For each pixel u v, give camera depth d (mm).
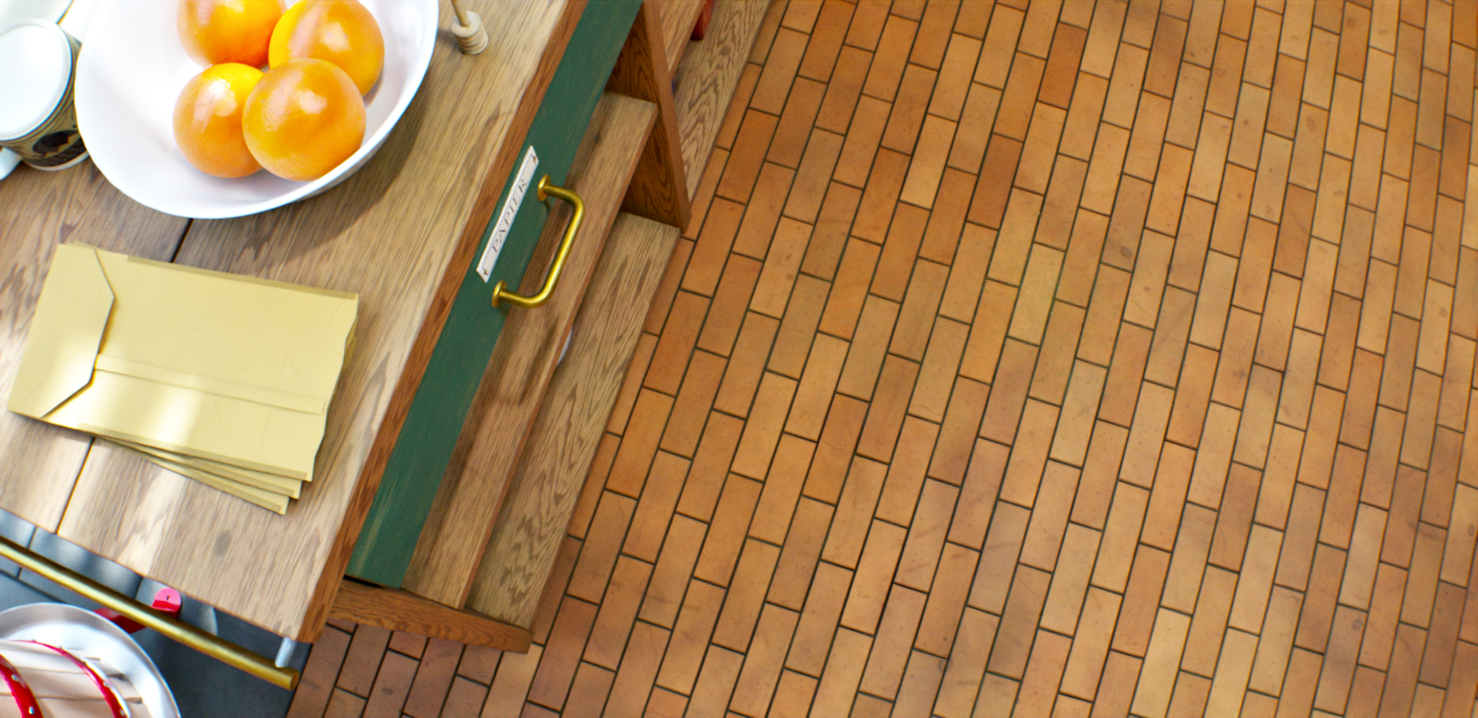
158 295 733
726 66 1650
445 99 786
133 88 731
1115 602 1545
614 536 1581
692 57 1655
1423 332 1644
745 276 1681
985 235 1694
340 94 678
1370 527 1565
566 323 1180
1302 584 1546
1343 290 1664
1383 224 1693
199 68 778
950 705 1513
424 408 801
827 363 1644
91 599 866
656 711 1516
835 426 1619
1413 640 1519
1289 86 1759
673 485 1600
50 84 723
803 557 1570
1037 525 1577
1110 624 1537
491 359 1170
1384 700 1497
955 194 1712
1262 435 1606
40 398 711
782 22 1796
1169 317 1656
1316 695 1504
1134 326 1654
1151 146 1731
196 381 715
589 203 1215
